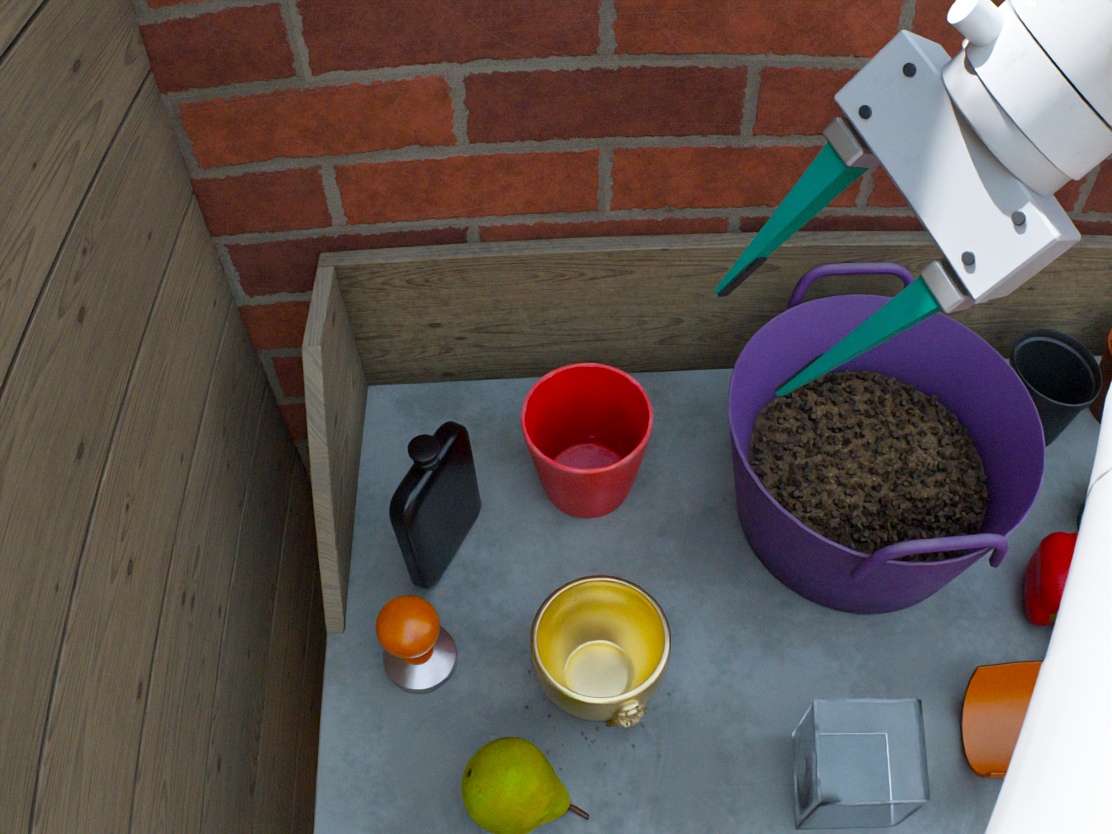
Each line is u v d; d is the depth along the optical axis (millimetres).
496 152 706
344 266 751
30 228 450
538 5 605
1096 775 138
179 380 672
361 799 638
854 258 769
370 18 604
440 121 679
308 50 620
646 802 636
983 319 836
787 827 620
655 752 659
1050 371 822
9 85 416
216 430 749
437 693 690
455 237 775
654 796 639
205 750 662
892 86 360
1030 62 300
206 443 724
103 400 542
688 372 880
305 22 601
